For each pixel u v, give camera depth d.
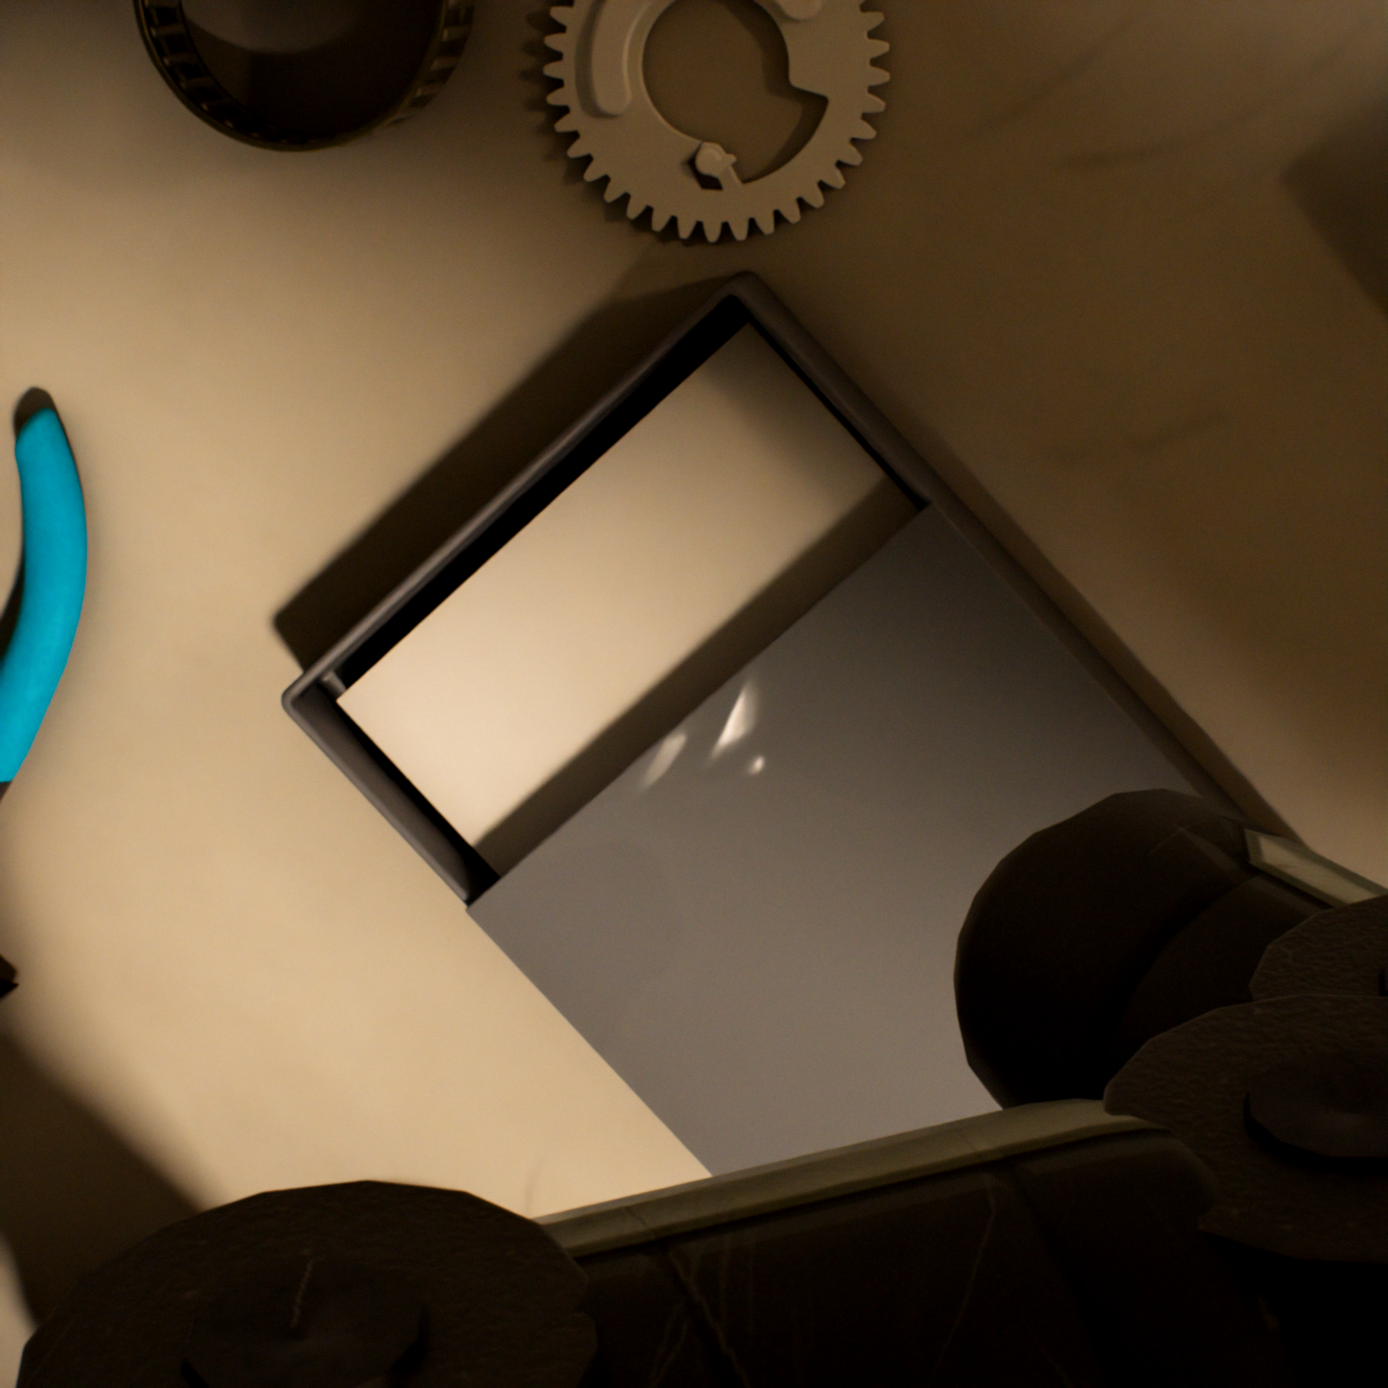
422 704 0.520
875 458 0.496
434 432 0.516
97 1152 0.566
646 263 0.501
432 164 0.504
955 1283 0.088
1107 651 0.505
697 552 0.504
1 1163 0.570
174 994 0.554
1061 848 0.137
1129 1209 0.090
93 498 0.531
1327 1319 0.088
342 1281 0.088
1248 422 0.490
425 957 0.543
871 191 0.491
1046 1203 0.091
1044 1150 0.093
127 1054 0.559
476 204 0.504
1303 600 0.496
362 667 0.528
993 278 0.492
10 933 0.557
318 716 0.520
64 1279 0.574
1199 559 0.498
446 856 0.522
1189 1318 0.088
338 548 0.525
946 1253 0.089
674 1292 0.088
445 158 0.503
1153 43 0.477
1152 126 0.481
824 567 0.501
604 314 0.505
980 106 0.485
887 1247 0.089
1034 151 0.485
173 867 0.547
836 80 0.485
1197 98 0.478
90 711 0.542
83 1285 0.090
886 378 0.499
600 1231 0.091
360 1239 0.091
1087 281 0.489
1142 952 0.130
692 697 0.511
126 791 0.545
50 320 0.523
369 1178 0.557
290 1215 0.092
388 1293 0.087
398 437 0.517
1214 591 0.499
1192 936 0.129
